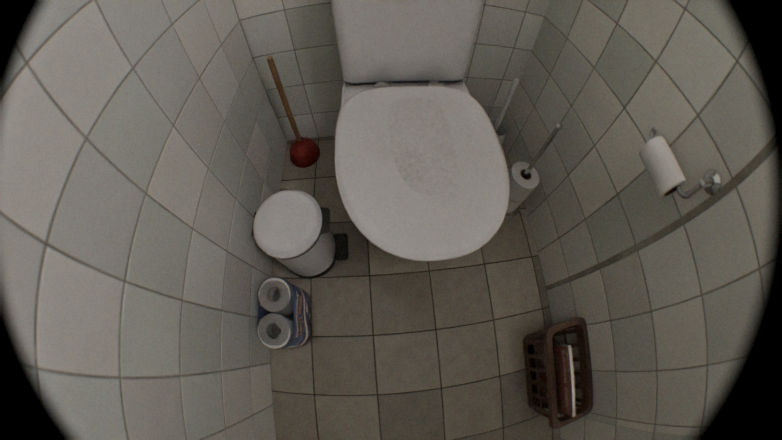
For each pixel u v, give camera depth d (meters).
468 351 0.745
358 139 0.564
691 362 0.188
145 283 0.303
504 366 0.710
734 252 0.149
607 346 0.472
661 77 0.297
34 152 0.105
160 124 0.362
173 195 0.407
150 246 0.330
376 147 0.551
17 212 0.080
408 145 0.552
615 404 0.366
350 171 0.527
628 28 0.341
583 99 0.579
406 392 0.688
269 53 0.756
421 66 0.668
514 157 1.051
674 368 0.229
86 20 0.137
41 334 0.080
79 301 0.161
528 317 0.786
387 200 0.493
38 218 0.114
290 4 0.615
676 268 0.297
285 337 0.598
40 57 0.081
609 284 0.511
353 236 0.944
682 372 0.202
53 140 0.135
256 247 0.777
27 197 0.097
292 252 0.633
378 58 0.638
